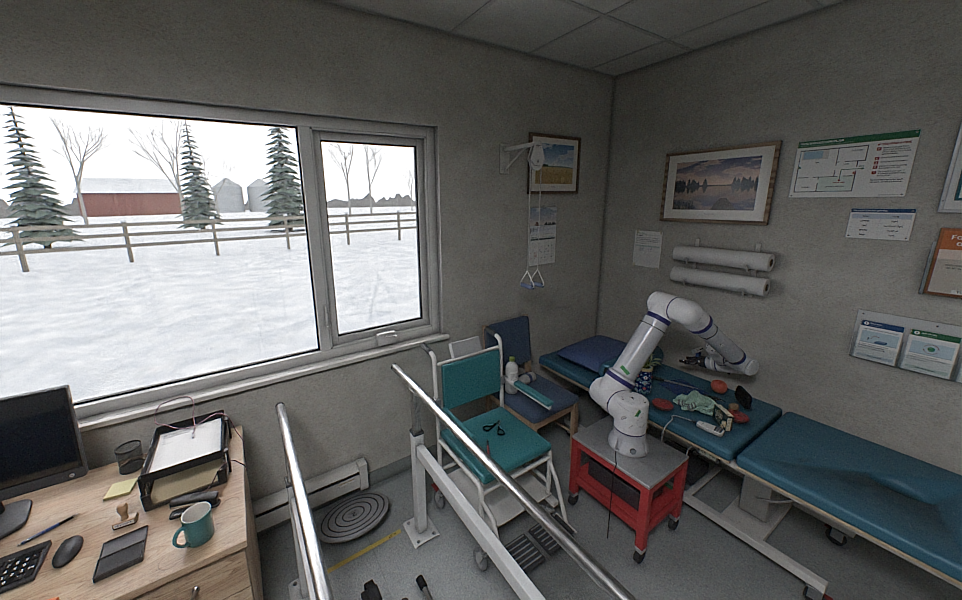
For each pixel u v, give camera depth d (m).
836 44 1.799
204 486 1.331
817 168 1.910
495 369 2.101
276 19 1.586
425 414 2.402
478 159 2.276
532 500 1.080
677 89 2.445
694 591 1.630
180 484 1.336
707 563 1.752
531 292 2.739
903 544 1.256
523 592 1.145
